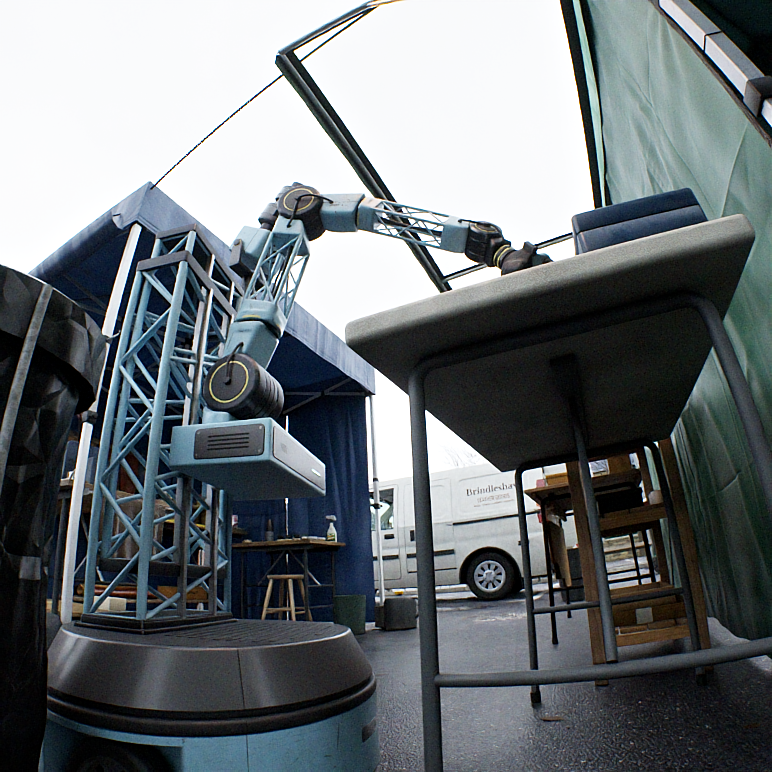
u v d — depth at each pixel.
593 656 1.164
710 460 1.322
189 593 3.376
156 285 0.912
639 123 1.157
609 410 0.962
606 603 0.484
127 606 3.341
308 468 0.965
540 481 5.680
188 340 3.453
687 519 1.191
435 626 0.525
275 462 0.784
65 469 1.936
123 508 1.770
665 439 1.302
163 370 0.815
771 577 0.846
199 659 0.524
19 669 0.378
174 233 0.988
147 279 0.927
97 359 0.588
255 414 0.916
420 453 0.612
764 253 0.672
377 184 1.848
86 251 1.998
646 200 0.554
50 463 0.501
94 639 0.529
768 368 0.757
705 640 1.044
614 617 1.240
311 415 4.296
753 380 0.838
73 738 0.485
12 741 0.333
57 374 0.515
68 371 0.542
